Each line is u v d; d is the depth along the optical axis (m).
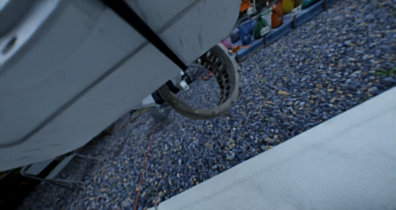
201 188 0.172
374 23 1.056
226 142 0.933
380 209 0.091
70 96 0.052
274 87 1.107
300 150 0.145
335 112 0.698
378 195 0.096
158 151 1.297
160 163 1.144
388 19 1.007
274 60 1.443
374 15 1.131
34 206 1.919
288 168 0.138
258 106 1.038
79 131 0.073
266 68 1.415
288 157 0.146
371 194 0.098
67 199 1.558
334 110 0.713
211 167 0.841
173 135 1.387
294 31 1.745
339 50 1.032
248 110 1.062
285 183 0.130
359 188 0.103
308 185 0.120
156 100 0.121
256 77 1.372
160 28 0.051
